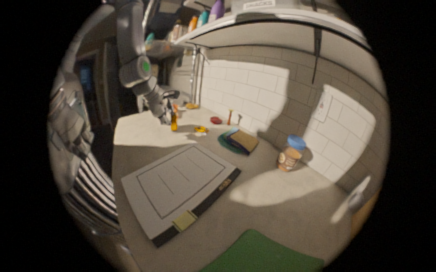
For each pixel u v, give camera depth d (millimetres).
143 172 229
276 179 281
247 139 422
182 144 379
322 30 76
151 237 97
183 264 69
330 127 243
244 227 157
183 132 451
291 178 282
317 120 284
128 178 194
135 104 3354
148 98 254
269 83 400
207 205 193
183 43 474
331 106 225
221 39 395
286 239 112
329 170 254
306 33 129
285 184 262
